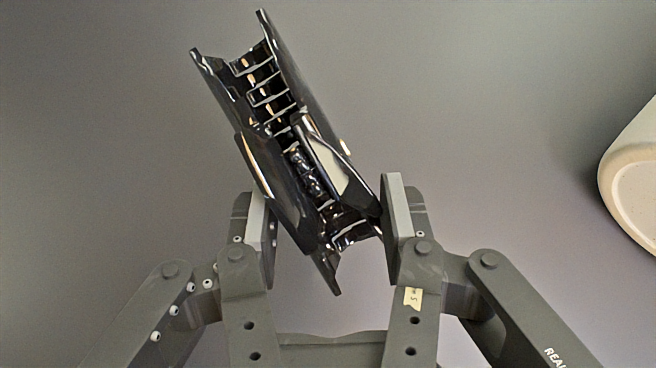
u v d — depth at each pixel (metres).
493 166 0.330
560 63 0.345
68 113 0.335
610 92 0.341
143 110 0.336
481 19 0.352
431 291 0.131
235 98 0.207
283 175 0.165
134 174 0.327
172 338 0.145
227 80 0.207
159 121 0.334
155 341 0.124
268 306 0.123
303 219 0.165
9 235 0.318
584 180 0.328
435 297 0.123
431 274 0.136
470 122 0.336
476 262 0.139
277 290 0.312
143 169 0.327
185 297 0.138
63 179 0.326
